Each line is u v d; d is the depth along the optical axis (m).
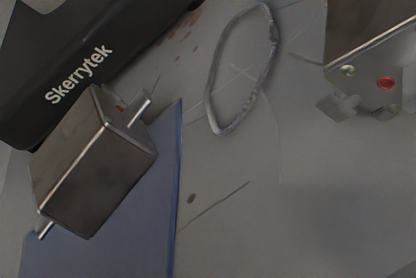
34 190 0.395
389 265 0.259
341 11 0.283
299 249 0.291
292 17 0.365
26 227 0.460
